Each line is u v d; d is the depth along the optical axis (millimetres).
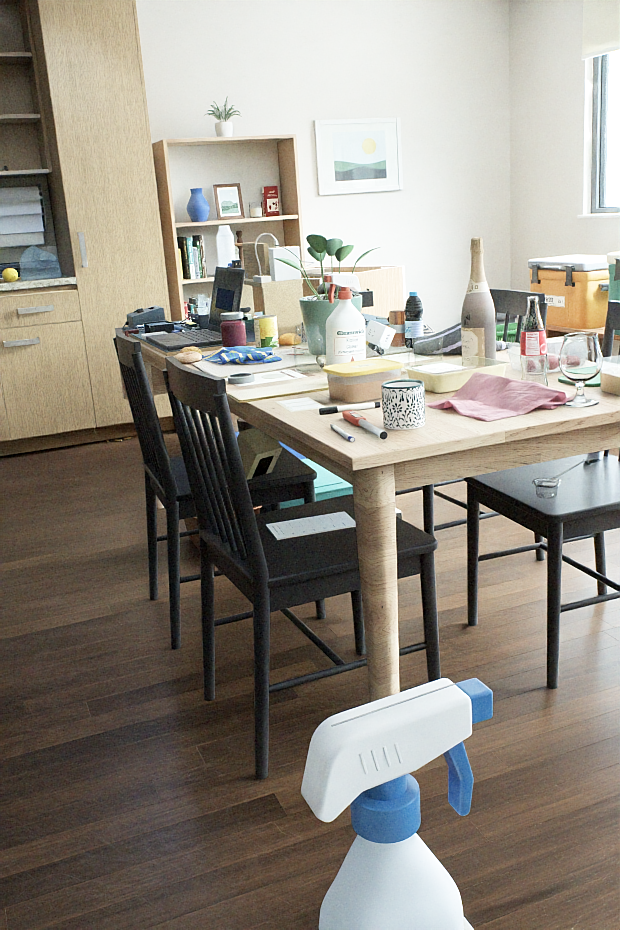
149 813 1868
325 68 5609
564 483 2320
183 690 2341
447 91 5950
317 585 1907
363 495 1696
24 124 5025
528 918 1530
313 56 5564
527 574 2899
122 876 1694
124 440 5036
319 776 414
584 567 2410
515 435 1727
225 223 5274
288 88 5550
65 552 3384
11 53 4679
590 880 1604
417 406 1765
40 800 1935
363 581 1774
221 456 1814
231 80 5411
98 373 4866
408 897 435
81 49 4476
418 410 1769
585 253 5672
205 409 1799
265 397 2151
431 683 445
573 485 2299
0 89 4941
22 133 5031
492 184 6231
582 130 5515
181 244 5285
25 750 2124
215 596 2900
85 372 4839
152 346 3104
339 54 5623
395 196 5979
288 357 2717
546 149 5859
